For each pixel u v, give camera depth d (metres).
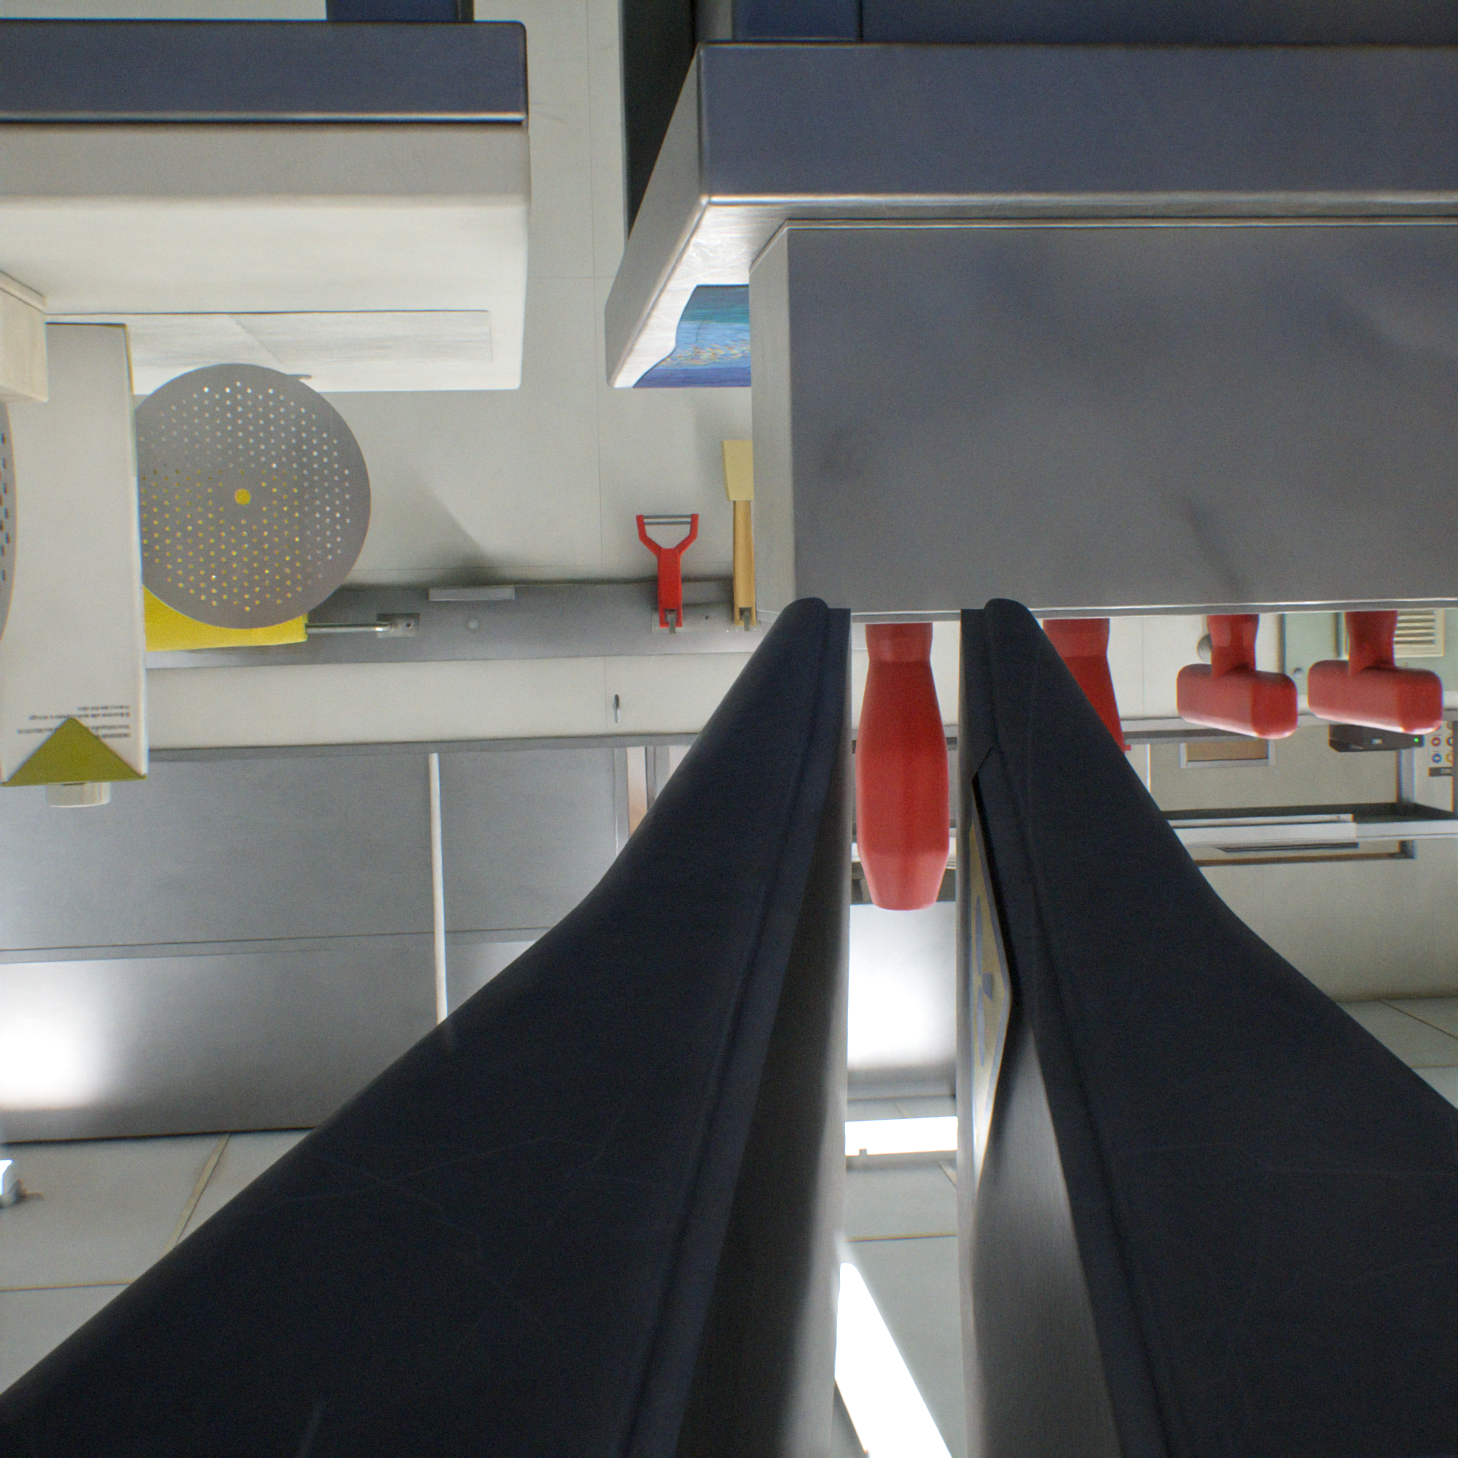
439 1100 0.054
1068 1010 0.058
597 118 2.179
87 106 0.589
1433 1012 6.738
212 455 1.001
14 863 4.253
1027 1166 0.059
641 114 1.146
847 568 0.645
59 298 0.774
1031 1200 0.058
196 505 0.998
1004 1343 0.067
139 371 1.046
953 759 6.754
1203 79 0.623
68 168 0.589
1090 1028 0.056
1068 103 0.619
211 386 0.999
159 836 4.282
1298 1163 0.051
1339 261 0.656
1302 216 0.654
